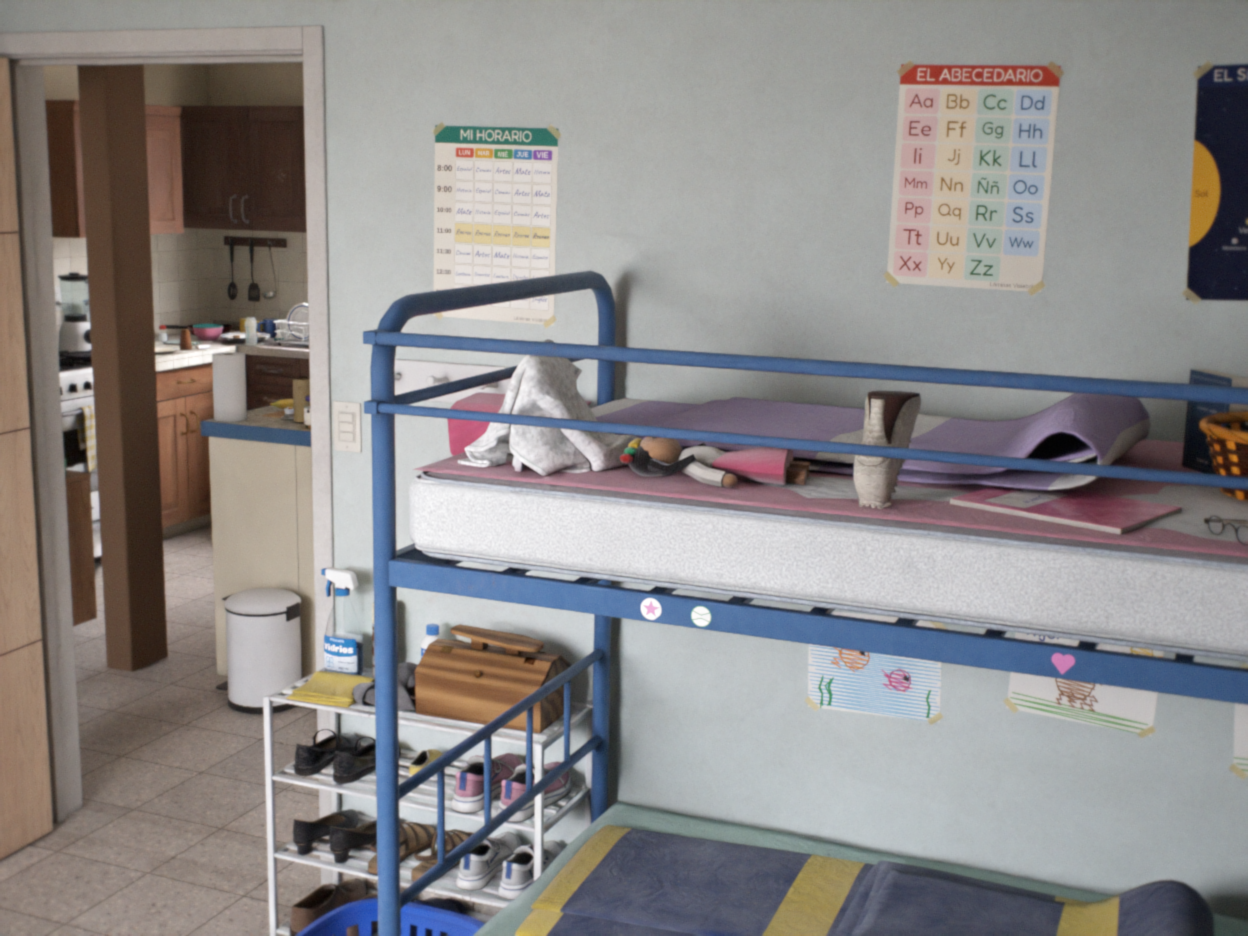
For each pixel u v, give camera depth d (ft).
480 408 10.578
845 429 8.692
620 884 9.757
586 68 10.533
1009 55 9.435
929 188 9.758
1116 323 9.457
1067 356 9.605
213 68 26.847
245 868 13.073
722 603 7.399
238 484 17.402
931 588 6.995
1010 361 9.748
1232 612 6.499
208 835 13.701
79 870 12.984
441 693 10.933
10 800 13.136
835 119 9.922
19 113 12.713
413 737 12.050
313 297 11.673
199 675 17.965
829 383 10.238
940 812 10.446
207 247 27.384
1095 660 6.733
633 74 10.407
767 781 10.915
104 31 12.012
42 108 13.005
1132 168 9.269
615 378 10.844
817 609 7.334
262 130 25.472
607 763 11.212
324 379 11.760
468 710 10.876
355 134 11.331
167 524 24.136
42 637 13.571
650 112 10.406
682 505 7.440
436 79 10.995
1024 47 9.393
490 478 7.947
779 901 9.585
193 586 21.724
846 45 9.814
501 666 10.844
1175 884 9.091
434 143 11.088
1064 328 9.583
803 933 9.175
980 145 9.590
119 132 17.032
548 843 11.476
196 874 12.948
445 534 7.964
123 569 17.838
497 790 11.171
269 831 11.548
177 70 26.217
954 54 9.562
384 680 8.219
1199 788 9.740
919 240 9.839
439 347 7.668
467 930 10.428
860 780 10.635
